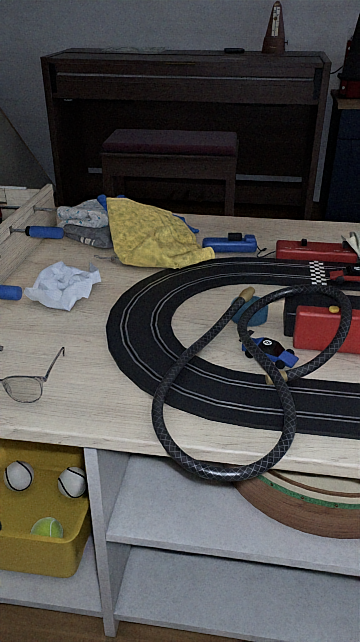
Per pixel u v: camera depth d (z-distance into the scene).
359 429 0.767
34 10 2.991
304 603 1.053
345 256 1.229
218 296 1.116
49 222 1.397
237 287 1.150
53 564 1.065
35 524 1.131
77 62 2.619
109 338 0.966
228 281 1.156
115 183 3.212
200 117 3.067
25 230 1.169
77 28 3.002
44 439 0.784
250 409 0.807
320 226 1.445
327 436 0.767
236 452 0.742
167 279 1.164
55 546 1.026
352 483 0.885
